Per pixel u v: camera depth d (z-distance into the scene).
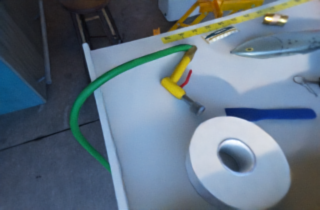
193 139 0.334
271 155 0.316
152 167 0.374
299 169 0.368
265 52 0.485
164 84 0.471
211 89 0.483
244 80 0.497
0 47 1.196
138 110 0.452
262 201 0.279
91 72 0.488
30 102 1.522
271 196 0.283
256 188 0.289
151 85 0.497
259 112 0.430
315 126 0.417
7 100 1.435
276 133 0.410
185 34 0.616
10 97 1.422
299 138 0.403
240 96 0.468
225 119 0.356
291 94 0.467
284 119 0.428
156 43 0.596
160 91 0.484
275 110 0.431
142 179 0.362
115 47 0.589
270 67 0.520
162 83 0.475
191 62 0.542
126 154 0.390
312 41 0.499
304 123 0.422
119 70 0.447
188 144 0.399
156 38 0.610
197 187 0.347
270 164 0.308
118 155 0.390
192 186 0.353
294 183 0.354
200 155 0.318
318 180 0.358
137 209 0.334
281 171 0.302
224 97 0.467
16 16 1.606
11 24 1.462
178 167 0.373
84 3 1.203
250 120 0.422
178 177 0.362
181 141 0.403
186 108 0.452
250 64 0.529
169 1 2.018
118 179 0.335
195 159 0.314
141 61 0.472
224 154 0.385
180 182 0.357
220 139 0.333
